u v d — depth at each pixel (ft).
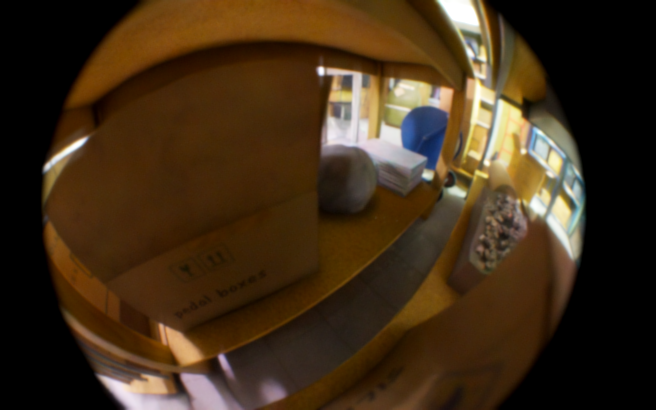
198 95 0.296
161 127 0.281
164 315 0.631
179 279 0.605
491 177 1.630
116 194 0.263
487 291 0.240
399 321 0.766
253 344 1.289
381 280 1.838
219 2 0.242
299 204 0.791
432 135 2.587
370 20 0.319
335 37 1.057
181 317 0.732
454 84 0.975
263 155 0.541
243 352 1.204
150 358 0.382
